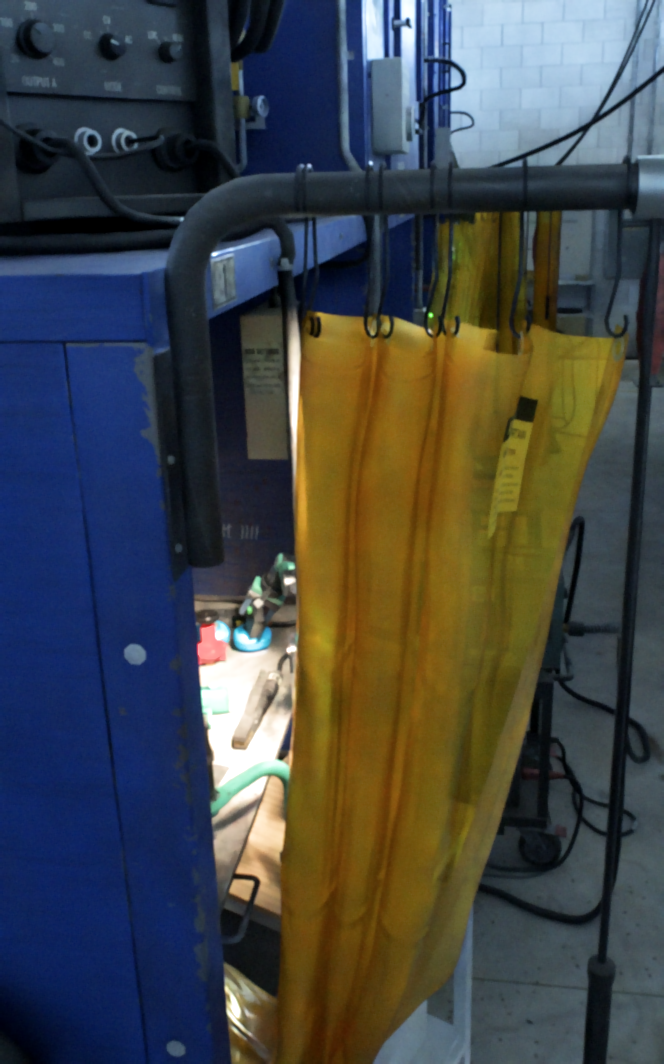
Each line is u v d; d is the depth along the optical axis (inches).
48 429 31.09
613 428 299.85
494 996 92.27
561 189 27.04
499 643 102.37
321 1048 75.91
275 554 94.71
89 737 34.64
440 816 74.19
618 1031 88.13
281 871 68.71
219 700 57.19
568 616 134.85
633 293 402.64
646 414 29.16
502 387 300.73
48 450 31.33
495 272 256.15
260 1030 77.68
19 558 32.75
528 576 100.59
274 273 46.71
